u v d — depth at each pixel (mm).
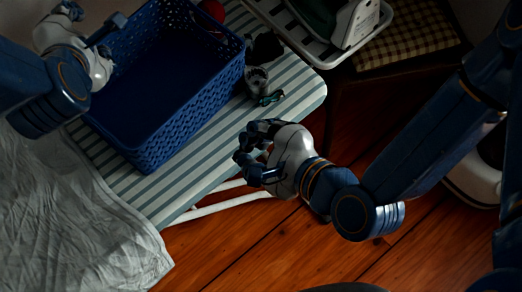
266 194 1742
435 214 1851
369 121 2010
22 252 951
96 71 733
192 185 995
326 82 2089
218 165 1010
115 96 1073
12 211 984
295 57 1107
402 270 1775
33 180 1009
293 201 1889
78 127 1055
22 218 978
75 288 918
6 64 512
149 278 1043
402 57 1543
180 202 983
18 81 521
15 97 534
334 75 1562
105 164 1020
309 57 1111
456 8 1890
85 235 960
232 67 984
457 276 1760
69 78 602
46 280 927
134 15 1022
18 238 962
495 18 1780
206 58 1104
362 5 1009
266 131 805
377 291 562
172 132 963
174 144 1001
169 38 1128
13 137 1048
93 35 719
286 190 801
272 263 1800
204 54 1108
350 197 701
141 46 1088
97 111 1060
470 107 600
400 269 1776
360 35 1094
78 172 1010
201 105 985
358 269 1782
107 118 1053
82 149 1035
